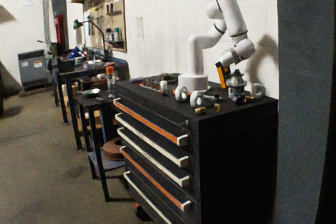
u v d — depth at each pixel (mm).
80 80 2338
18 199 2048
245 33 1144
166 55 2228
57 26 4979
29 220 1816
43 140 3246
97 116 3136
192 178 1143
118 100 1617
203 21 1725
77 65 3017
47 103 4894
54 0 5752
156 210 1477
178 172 1232
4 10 5097
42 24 5844
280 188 1065
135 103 1446
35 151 2942
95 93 2077
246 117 1161
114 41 2919
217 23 1335
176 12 1960
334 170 1145
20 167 2571
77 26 3087
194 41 1309
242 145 1198
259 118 1217
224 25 1315
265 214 1504
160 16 2170
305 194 960
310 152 883
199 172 1084
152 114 1305
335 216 1183
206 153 1076
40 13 5715
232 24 1118
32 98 5329
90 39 4239
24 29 5593
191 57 1344
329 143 1038
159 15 2180
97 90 2160
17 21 5409
